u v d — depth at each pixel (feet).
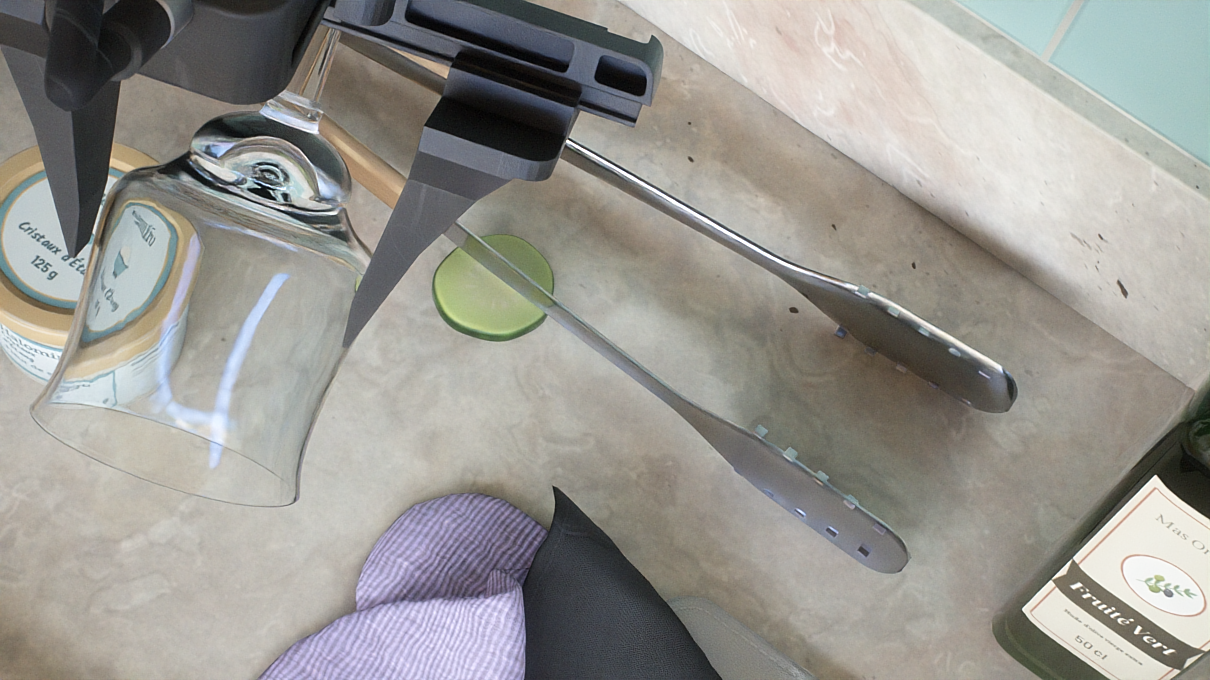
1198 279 2.484
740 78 2.745
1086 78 2.410
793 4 2.568
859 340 2.598
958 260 2.686
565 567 2.345
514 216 2.622
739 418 2.542
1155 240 2.480
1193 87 2.318
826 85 2.645
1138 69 2.349
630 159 2.684
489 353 2.533
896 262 2.671
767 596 2.444
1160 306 2.563
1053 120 2.434
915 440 2.562
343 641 2.334
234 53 1.234
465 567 2.392
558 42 1.545
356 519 2.415
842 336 2.606
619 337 2.568
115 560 2.353
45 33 1.513
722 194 2.680
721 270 2.630
